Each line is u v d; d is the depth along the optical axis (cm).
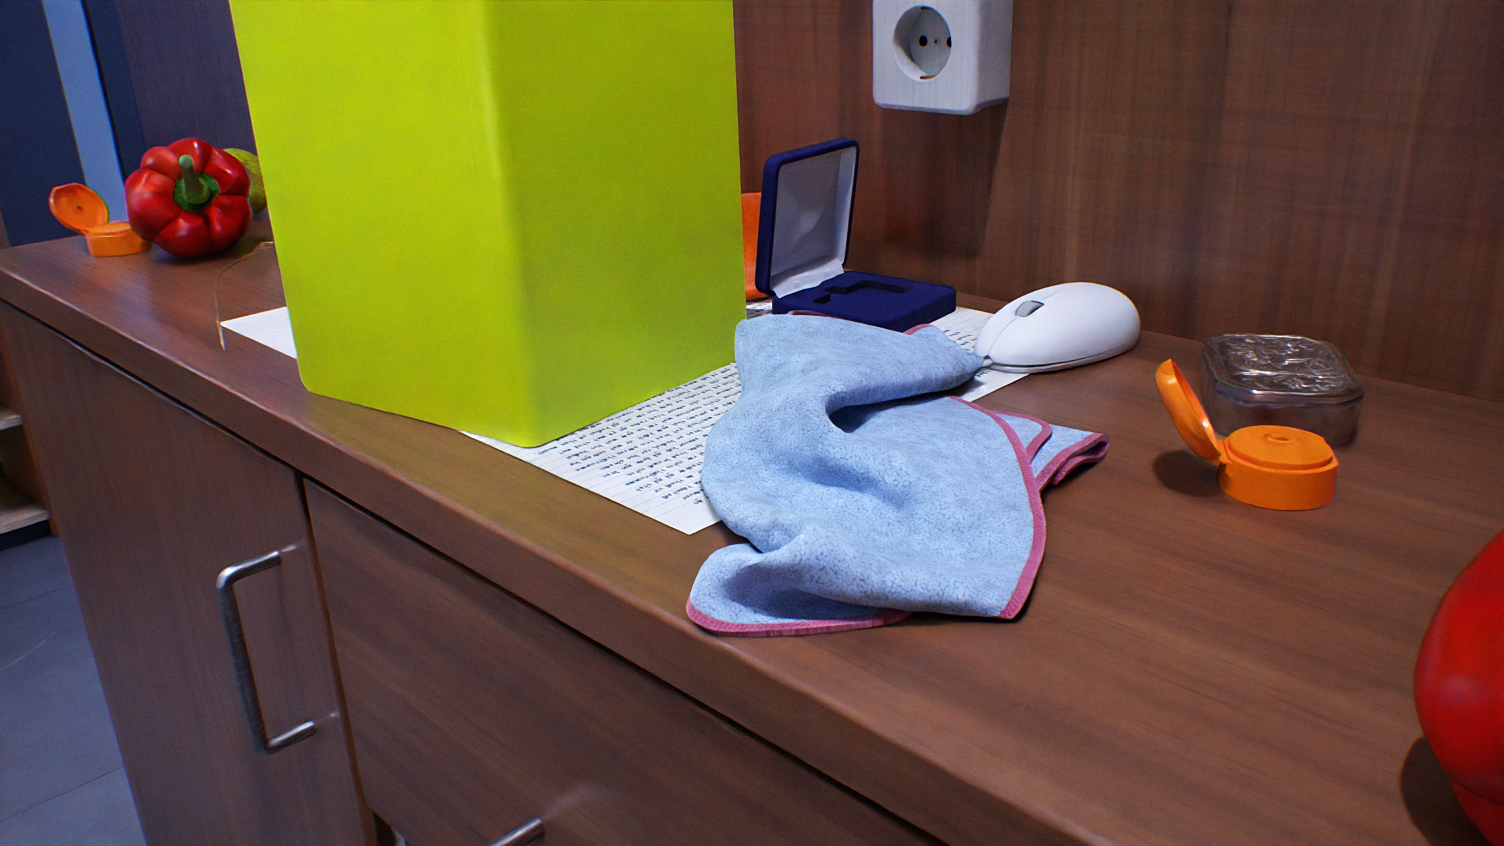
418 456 52.8
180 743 93.0
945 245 73.7
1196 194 61.5
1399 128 54.0
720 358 61.7
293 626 66.9
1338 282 57.8
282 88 54.4
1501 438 50.4
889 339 53.9
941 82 66.1
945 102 66.3
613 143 52.8
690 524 45.6
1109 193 65.0
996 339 59.9
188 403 67.3
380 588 56.7
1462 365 55.0
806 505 44.3
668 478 49.5
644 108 53.9
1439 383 55.9
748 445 47.2
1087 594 40.0
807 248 70.4
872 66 73.7
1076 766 31.9
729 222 60.1
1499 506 44.7
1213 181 60.7
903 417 49.4
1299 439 46.2
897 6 66.7
